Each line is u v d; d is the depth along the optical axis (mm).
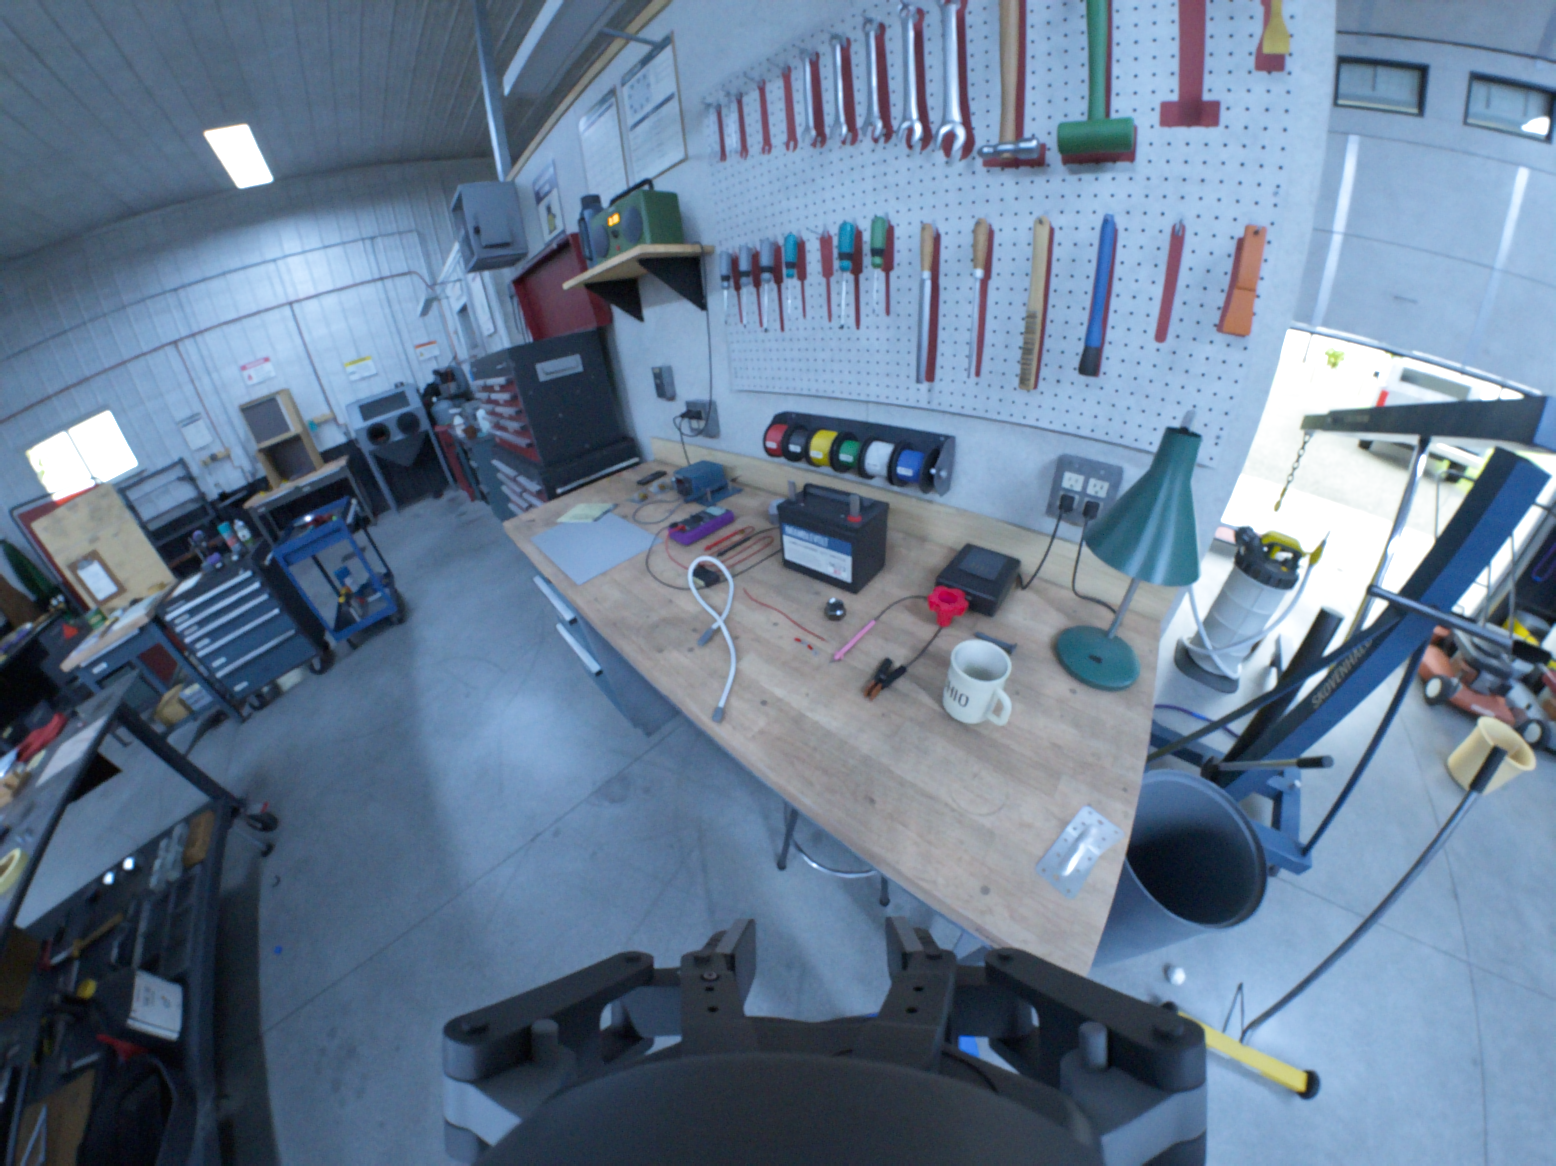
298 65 1222
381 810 1264
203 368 2433
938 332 734
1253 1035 500
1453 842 564
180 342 2160
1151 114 336
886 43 481
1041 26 344
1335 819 842
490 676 1926
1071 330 576
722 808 1334
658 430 1640
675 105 814
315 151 2205
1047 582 813
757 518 1162
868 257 743
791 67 596
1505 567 1032
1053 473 730
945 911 384
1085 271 515
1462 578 322
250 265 2430
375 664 2025
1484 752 600
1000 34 363
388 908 957
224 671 1438
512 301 2001
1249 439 467
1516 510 226
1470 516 299
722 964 87
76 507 870
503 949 916
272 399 2976
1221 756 1050
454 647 2134
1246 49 213
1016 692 595
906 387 840
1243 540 1254
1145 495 375
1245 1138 328
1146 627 667
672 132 869
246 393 2876
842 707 611
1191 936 522
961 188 565
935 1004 58
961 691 534
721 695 648
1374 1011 383
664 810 1334
